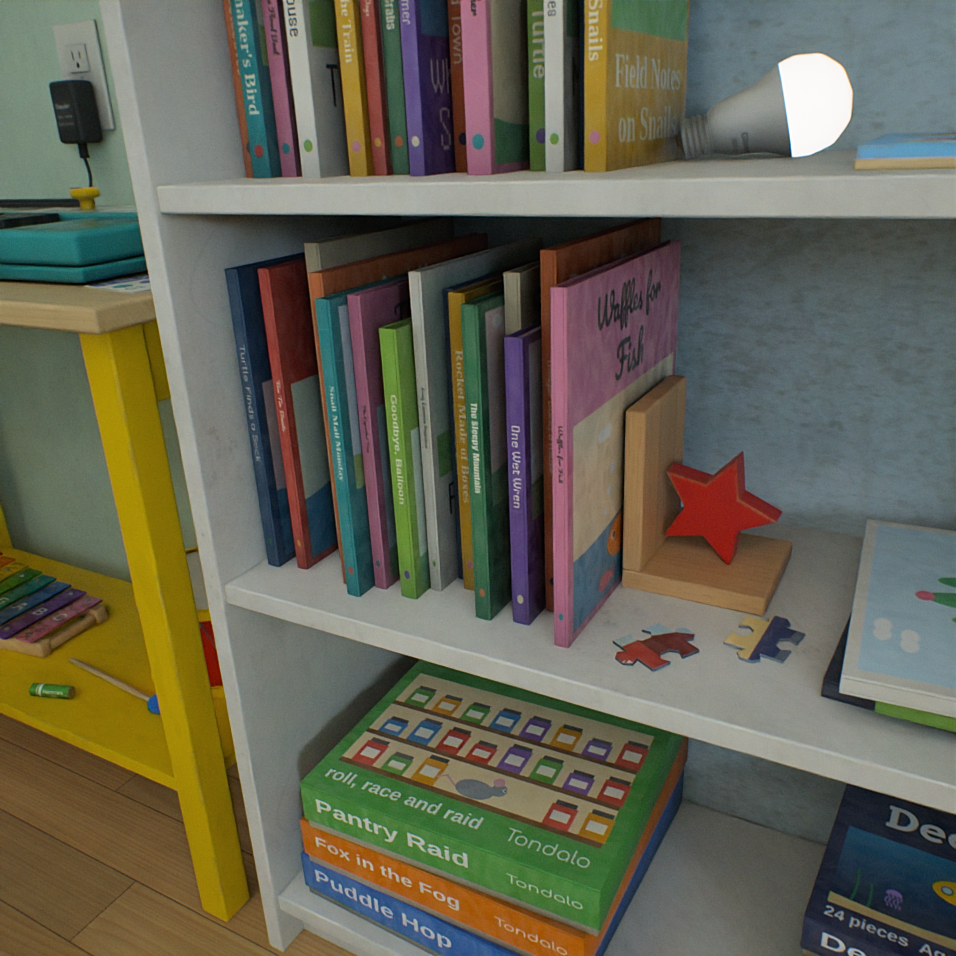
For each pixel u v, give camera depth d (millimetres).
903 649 500
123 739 895
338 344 589
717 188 402
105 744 889
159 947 843
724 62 643
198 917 873
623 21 482
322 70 562
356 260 658
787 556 665
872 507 702
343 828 733
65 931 865
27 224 806
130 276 753
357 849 739
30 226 750
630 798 705
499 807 702
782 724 498
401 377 588
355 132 562
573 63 499
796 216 391
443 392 618
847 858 676
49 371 1219
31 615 1091
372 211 499
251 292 635
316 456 691
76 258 696
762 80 541
